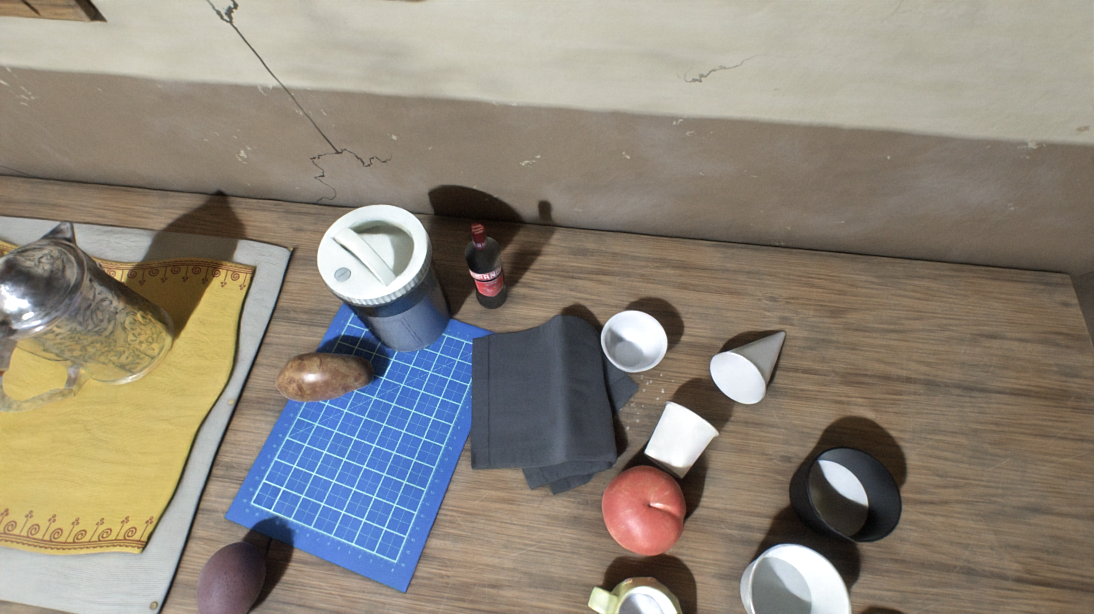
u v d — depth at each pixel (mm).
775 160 573
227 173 732
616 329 640
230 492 595
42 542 567
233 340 661
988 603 525
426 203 733
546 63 500
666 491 510
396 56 516
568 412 582
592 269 702
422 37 493
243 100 599
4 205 781
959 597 528
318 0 472
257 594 527
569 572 550
